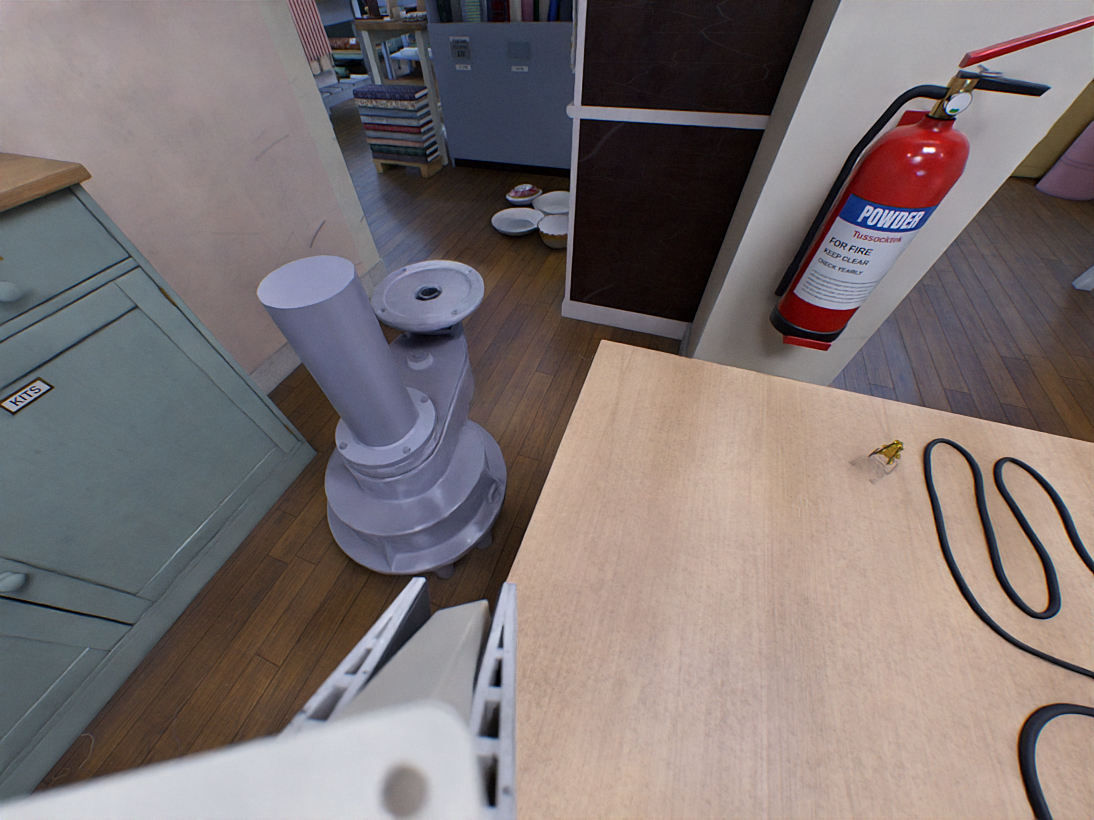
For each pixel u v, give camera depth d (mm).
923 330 1603
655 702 286
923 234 774
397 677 73
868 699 282
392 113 2630
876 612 317
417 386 919
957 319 1637
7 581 680
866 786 254
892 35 605
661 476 404
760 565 344
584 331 1692
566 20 2233
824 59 649
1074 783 251
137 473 854
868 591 327
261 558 1117
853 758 263
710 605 326
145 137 1010
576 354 1602
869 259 699
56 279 661
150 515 901
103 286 720
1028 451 404
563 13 2220
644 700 287
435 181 2834
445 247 2212
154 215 1069
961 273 1842
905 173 601
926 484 386
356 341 574
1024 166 2430
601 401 473
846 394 463
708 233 1283
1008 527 356
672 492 392
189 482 965
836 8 614
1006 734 267
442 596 1031
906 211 631
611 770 264
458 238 2273
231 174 1220
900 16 589
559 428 1365
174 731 874
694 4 916
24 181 594
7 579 680
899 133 608
